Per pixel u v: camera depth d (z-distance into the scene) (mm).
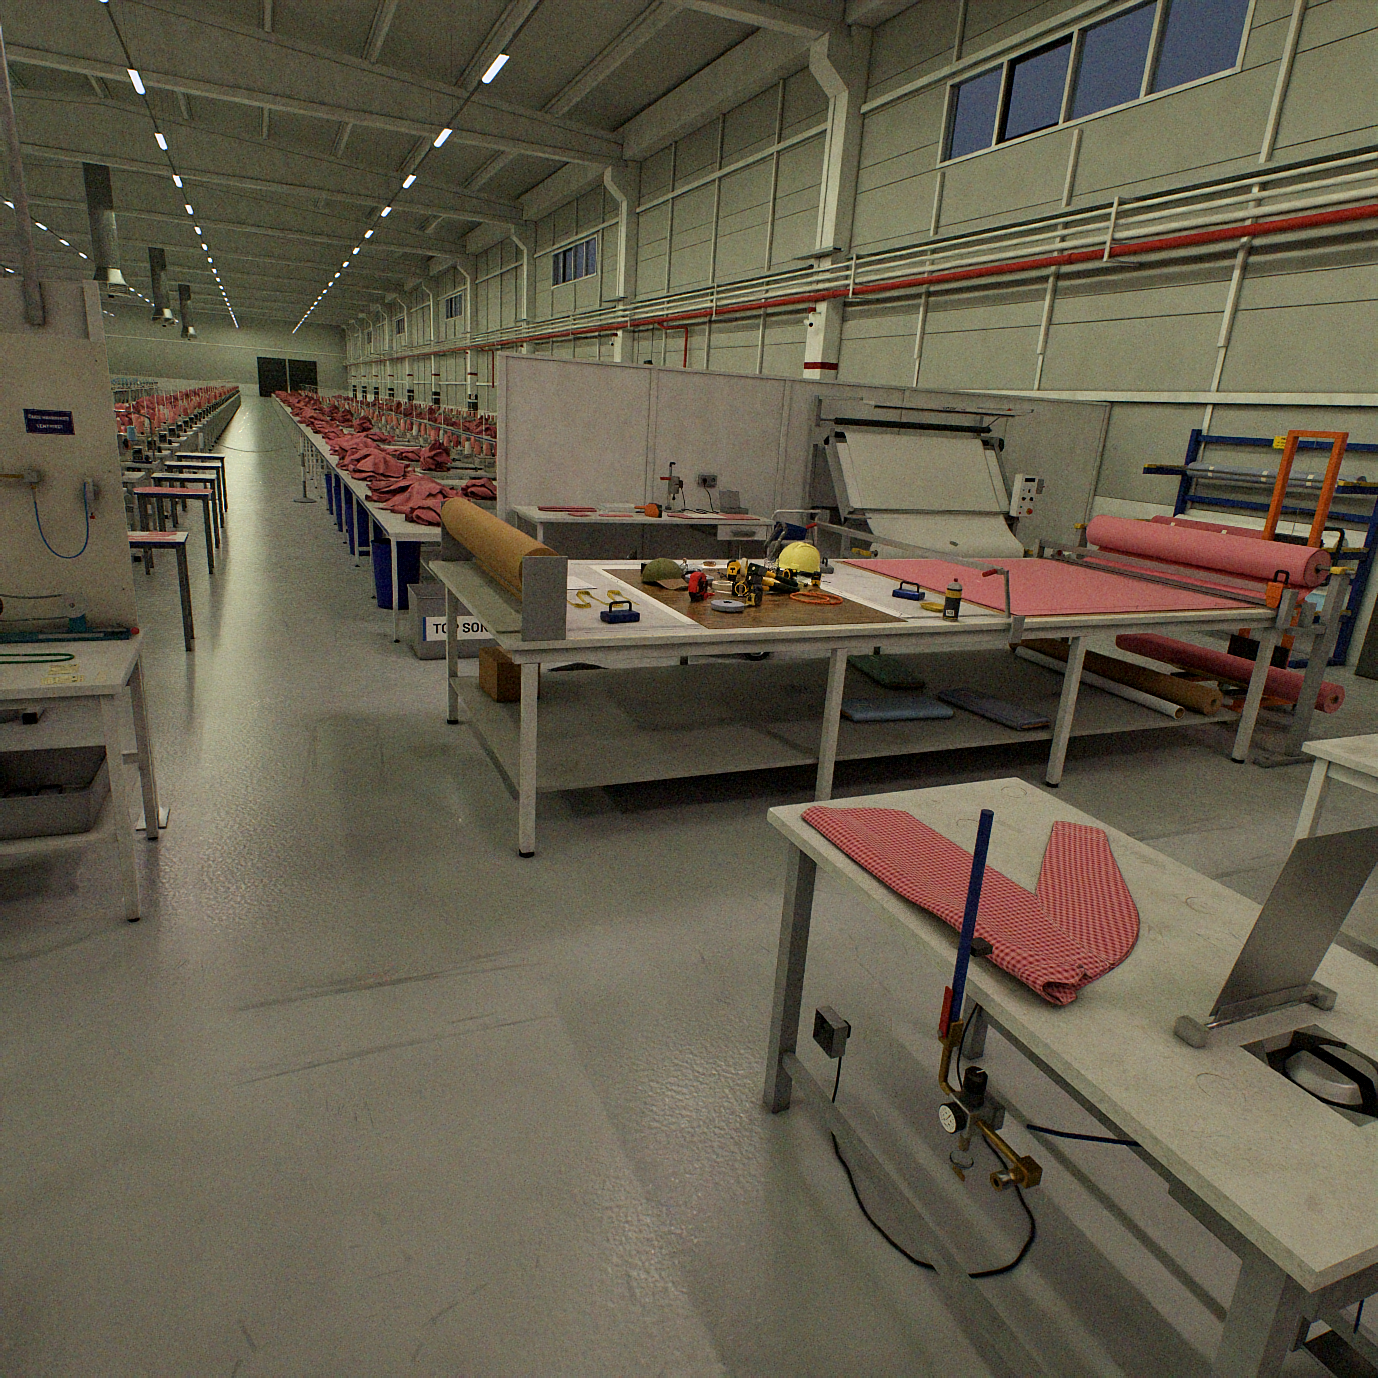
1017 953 1568
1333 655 7716
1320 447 7740
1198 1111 1301
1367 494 7223
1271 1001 1513
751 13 12355
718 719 4502
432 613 6043
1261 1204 1151
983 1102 1508
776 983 2296
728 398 8012
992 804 2303
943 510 8251
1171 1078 1363
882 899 1810
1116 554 5820
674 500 8086
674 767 3865
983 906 1791
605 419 7641
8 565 3129
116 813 2889
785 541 7910
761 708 4714
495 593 4073
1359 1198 1173
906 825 2129
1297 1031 1496
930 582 5049
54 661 2924
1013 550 8285
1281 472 6042
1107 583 5403
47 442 3074
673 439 7922
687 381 7824
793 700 4881
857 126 13262
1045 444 9513
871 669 5410
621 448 7765
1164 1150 1239
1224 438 8493
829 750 4018
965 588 4933
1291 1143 1255
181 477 9257
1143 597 5009
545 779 3657
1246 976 1448
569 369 7411
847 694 5051
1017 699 5169
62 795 2854
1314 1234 1114
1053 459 9611
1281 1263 1102
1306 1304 1346
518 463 7465
